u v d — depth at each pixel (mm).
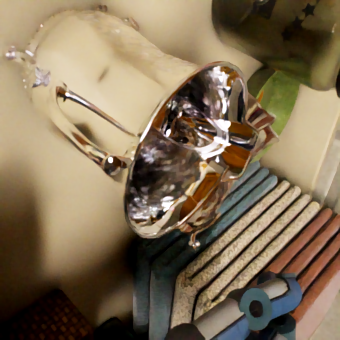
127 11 287
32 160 287
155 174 248
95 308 447
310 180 538
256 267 424
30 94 247
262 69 461
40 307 359
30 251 329
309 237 459
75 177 327
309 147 519
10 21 230
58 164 307
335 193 546
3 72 241
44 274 356
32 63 226
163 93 183
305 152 526
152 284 426
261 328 191
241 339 191
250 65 445
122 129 189
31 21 239
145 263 428
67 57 214
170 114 257
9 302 340
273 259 443
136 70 198
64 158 309
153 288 428
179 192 244
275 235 459
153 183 244
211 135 252
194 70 188
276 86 495
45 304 362
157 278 414
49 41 222
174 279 422
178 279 406
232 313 189
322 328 657
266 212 474
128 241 432
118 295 471
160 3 306
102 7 263
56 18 237
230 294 204
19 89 254
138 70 198
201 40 362
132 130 184
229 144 253
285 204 487
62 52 215
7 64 240
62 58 215
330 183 545
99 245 396
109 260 422
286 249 443
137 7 292
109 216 386
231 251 433
